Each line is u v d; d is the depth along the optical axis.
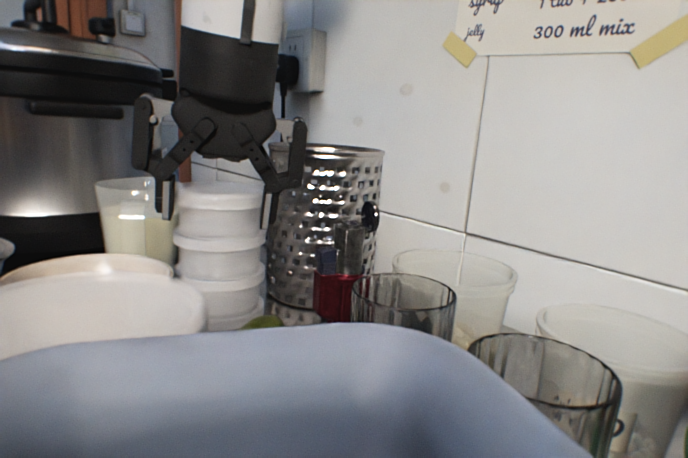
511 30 0.464
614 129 0.407
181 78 0.359
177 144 0.393
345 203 0.477
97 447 0.117
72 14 1.669
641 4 0.381
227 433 0.127
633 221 0.405
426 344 0.139
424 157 0.563
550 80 0.443
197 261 0.638
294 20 0.716
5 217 0.562
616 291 0.422
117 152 0.618
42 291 0.412
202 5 0.327
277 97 0.772
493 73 0.485
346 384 0.138
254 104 0.381
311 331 0.141
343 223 0.417
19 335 0.407
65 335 0.348
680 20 0.363
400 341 0.142
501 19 0.470
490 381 0.119
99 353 0.122
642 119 0.391
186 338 0.130
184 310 0.481
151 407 0.121
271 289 0.522
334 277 0.417
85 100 0.572
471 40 0.497
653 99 0.383
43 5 0.592
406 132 0.579
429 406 0.129
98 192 0.515
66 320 0.338
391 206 0.612
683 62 0.366
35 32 0.545
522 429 0.104
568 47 0.426
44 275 0.417
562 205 0.448
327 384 0.136
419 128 0.563
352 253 0.413
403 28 0.564
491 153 0.497
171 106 0.376
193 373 0.126
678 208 0.379
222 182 0.946
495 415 0.111
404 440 0.134
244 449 0.129
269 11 0.340
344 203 0.477
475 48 0.495
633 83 0.393
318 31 0.654
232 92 0.350
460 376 0.126
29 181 0.561
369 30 0.605
